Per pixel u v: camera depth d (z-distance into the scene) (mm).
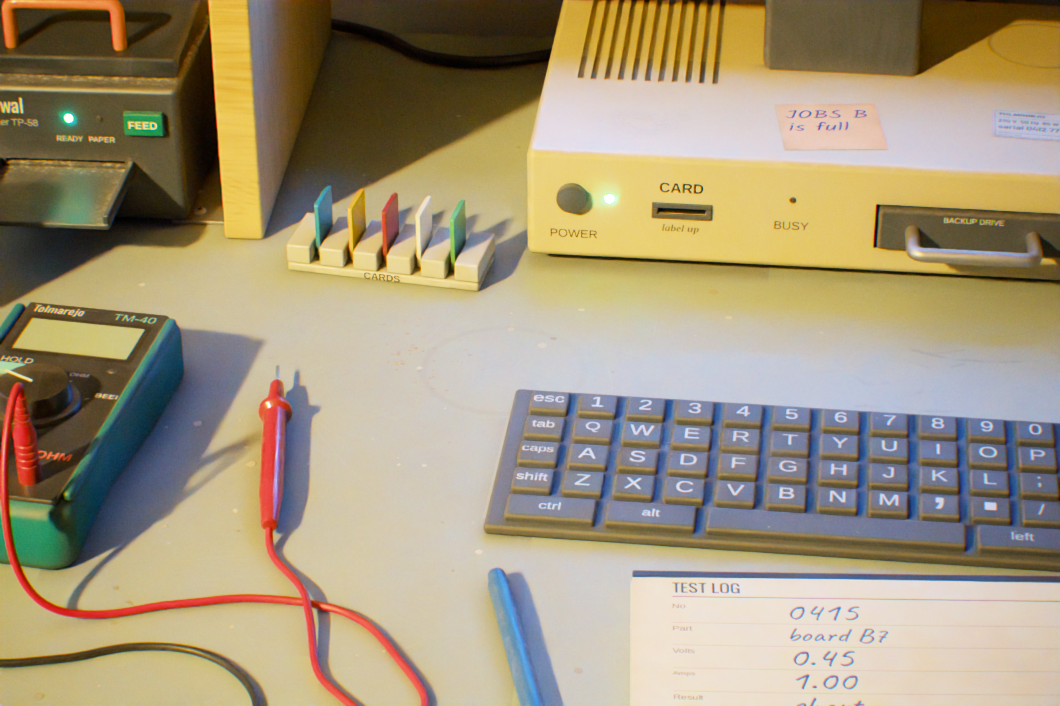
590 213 1230
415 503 1077
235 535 1058
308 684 974
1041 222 1200
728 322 1202
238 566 1039
